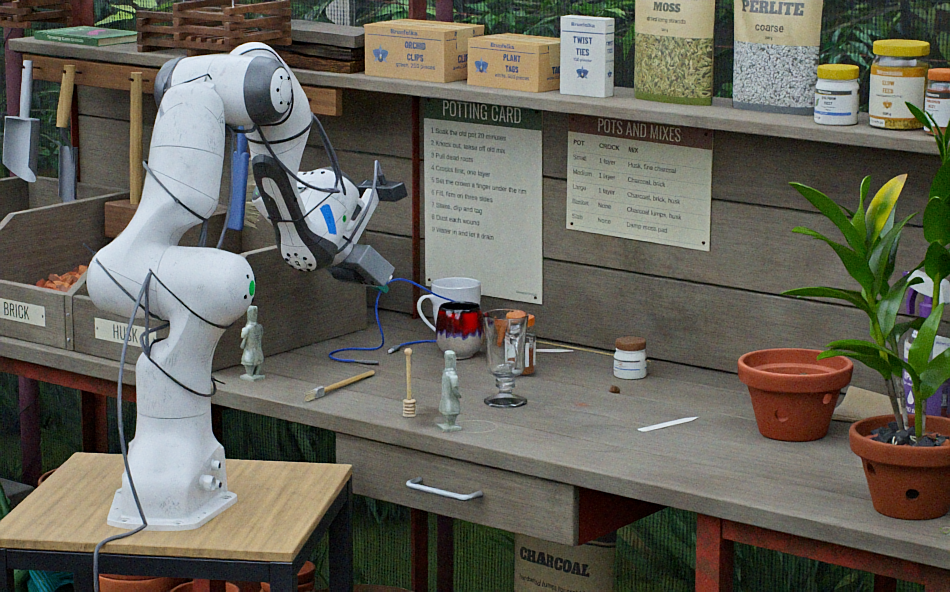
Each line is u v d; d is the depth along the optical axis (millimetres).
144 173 4912
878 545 3288
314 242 3936
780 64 3846
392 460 3824
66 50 4730
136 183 4607
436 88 4176
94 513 3576
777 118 3817
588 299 4277
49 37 4799
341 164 4580
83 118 4995
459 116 4378
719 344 4122
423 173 4459
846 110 3735
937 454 3282
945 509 3355
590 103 3982
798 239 3990
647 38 3988
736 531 3468
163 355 3542
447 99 4166
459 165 4398
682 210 4116
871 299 3350
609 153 4189
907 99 3681
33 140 4752
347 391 4004
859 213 3341
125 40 4770
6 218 4503
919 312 3712
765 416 3721
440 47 4203
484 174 4366
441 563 4730
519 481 3671
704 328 4136
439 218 4449
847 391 3915
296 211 3890
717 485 3498
